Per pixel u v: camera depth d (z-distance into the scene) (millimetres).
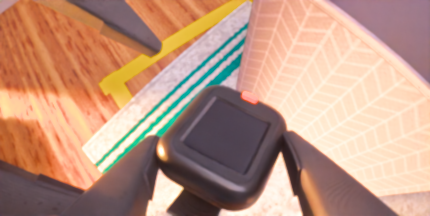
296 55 259
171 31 493
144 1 521
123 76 460
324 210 69
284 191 390
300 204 89
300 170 89
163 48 480
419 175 229
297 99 319
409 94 178
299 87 296
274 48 279
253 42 301
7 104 443
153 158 101
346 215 65
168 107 436
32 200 83
